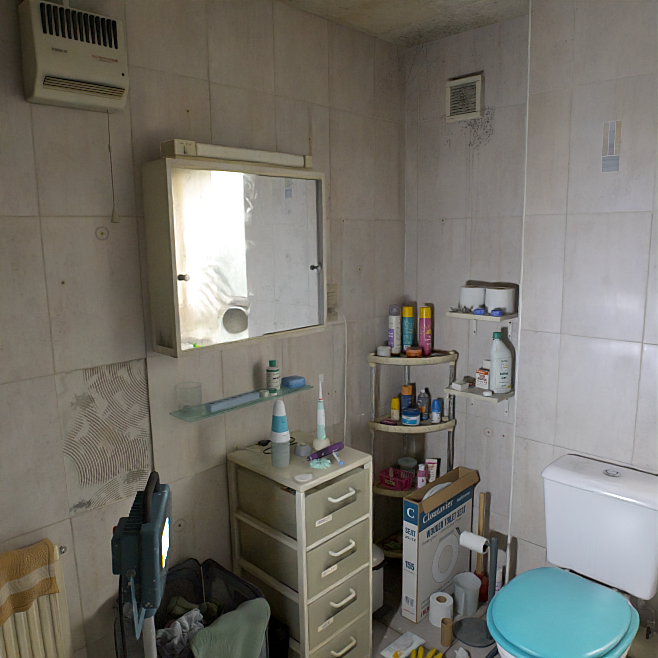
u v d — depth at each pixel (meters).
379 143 2.359
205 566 1.878
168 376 1.756
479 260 2.310
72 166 1.476
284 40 1.938
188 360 1.803
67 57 1.339
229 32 1.776
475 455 2.448
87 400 1.586
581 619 1.577
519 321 2.095
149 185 1.591
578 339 1.949
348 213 2.268
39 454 1.496
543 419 2.079
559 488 1.862
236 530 1.969
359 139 2.268
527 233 2.028
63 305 1.500
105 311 1.587
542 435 2.090
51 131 1.428
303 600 1.741
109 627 1.697
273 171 1.783
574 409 1.992
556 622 1.569
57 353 1.503
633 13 1.688
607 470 1.832
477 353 2.375
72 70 1.348
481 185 2.258
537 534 2.156
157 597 0.863
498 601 1.674
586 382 1.949
